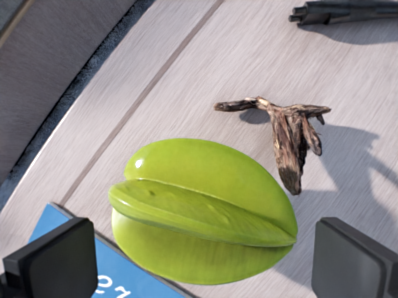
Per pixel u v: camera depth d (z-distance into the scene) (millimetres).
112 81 194
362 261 58
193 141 138
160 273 136
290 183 152
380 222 177
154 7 192
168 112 190
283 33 185
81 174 194
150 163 141
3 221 200
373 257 55
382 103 178
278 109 166
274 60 185
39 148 749
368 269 55
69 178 195
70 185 195
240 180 133
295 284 181
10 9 371
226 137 187
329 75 182
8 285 53
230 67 187
